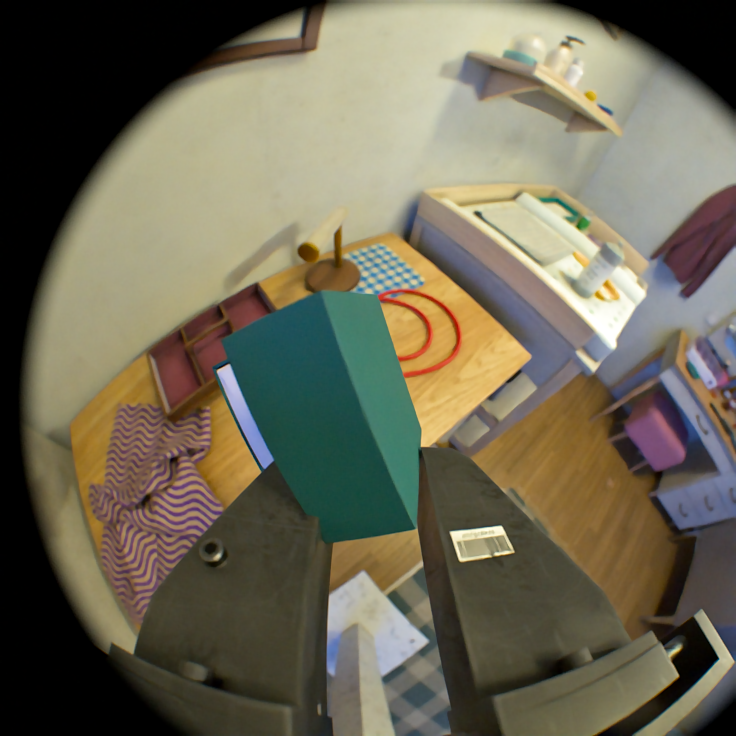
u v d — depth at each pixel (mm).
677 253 988
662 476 1564
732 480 987
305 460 53
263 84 173
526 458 1463
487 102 433
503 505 72
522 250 656
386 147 432
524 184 866
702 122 454
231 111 181
